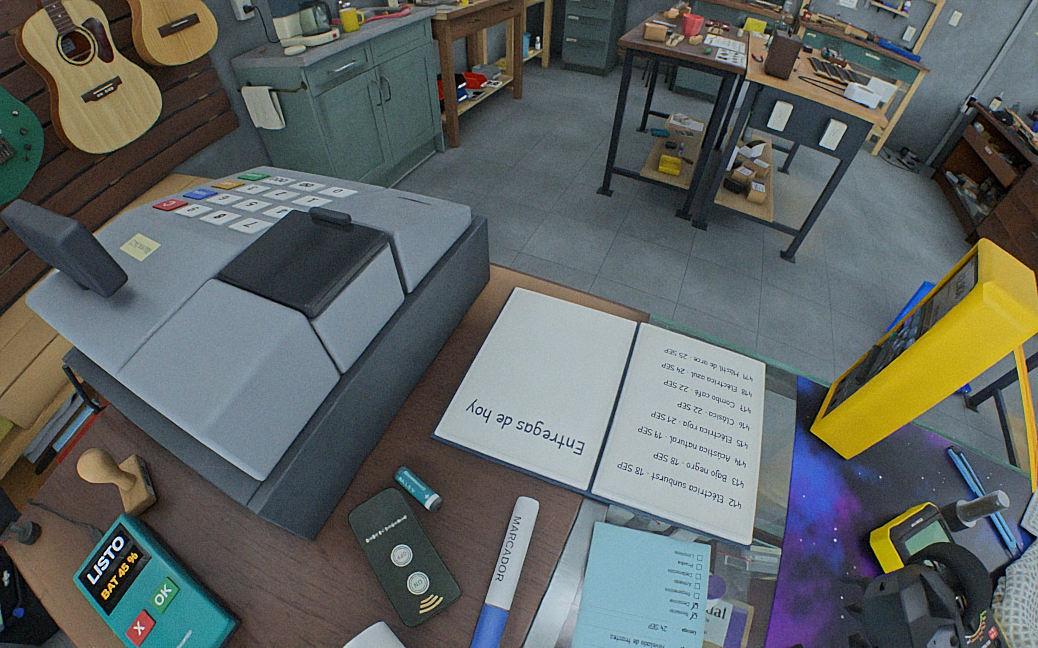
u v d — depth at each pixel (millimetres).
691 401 386
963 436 1412
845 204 2386
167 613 258
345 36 1433
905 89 2657
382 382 338
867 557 308
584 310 452
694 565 314
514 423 376
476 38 2796
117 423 378
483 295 474
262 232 292
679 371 405
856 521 326
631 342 430
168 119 1261
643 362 411
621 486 341
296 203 342
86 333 228
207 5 1176
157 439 267
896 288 1924
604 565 316
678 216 2149
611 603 300
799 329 1718
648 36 1545
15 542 297
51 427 1077
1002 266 197
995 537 306
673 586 305
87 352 223
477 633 274
